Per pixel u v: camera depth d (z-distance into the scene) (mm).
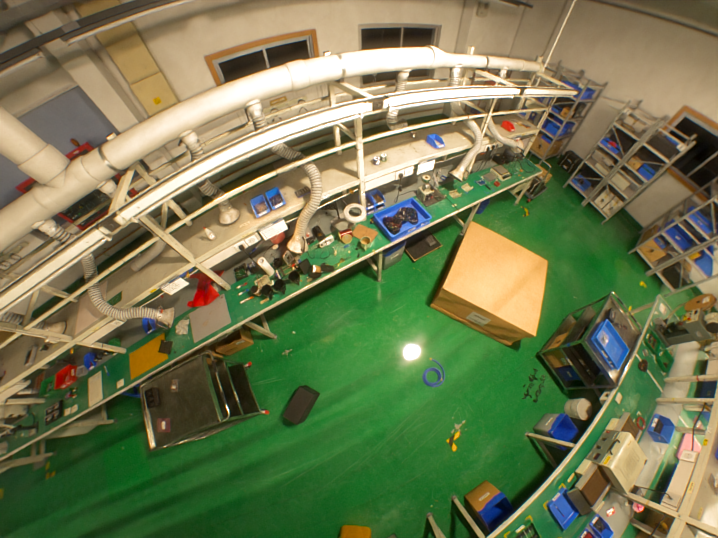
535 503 960
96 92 1215
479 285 2054
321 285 2634
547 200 3444
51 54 868
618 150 2523
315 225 2043
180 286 1350
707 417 1004
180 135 816
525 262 2170
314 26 2083
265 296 1710
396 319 2448
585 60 2569
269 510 1464
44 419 1000
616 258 2873
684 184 2162
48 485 1154
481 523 1403
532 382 2066
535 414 1895
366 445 1839
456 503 1443
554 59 3013
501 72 1498
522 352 2235
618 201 2888
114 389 1236
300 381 2124
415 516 1482
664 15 1346
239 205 1505
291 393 2061
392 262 2673
